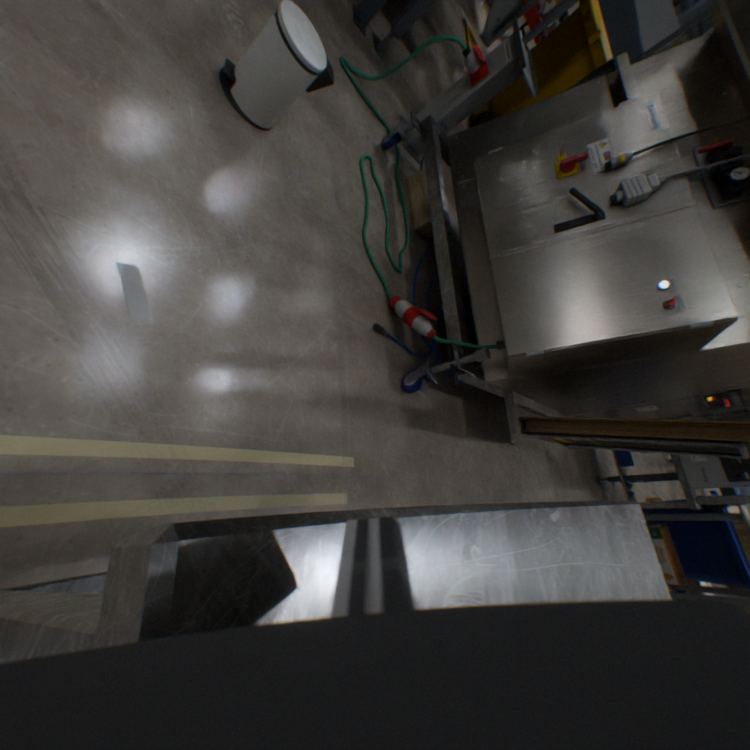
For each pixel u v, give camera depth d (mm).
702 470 2988
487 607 52
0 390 719
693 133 1406
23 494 706
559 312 1375
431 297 2080
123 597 99
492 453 2139
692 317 1251
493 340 1690
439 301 2141
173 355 950
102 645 100
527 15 5092
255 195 1295
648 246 1348
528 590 226
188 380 960
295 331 1267
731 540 3505
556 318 1372
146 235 984
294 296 1306
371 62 2223
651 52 2469
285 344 1220
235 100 1328
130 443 836
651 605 51
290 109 1560
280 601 112
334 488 1219
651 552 479
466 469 1878
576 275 1393
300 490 1122
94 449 790
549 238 1457
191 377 968
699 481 2987
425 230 2130
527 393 1867
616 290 1339
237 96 1319
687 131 1688
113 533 780
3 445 703
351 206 1714
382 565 86
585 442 2055
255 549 110
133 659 50
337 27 2019
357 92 2016
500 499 2060
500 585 204
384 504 1375
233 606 102
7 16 904
